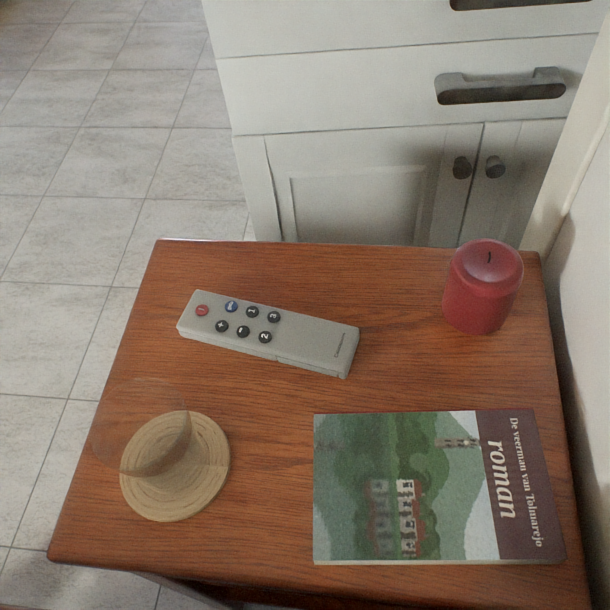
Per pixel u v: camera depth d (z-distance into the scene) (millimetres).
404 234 1008
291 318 508
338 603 793
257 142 837
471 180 905
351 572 404
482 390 475
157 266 583
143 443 467
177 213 1468
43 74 1893
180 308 550
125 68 1874
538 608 382
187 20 2017
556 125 803
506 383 477
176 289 563
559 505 418
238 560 414
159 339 531
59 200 1533
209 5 666
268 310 515
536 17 673
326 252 575
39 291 1356
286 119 803
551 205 549
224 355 515
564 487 425
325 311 534
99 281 1358
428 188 919
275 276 562
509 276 450
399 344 507
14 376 1225
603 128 437
